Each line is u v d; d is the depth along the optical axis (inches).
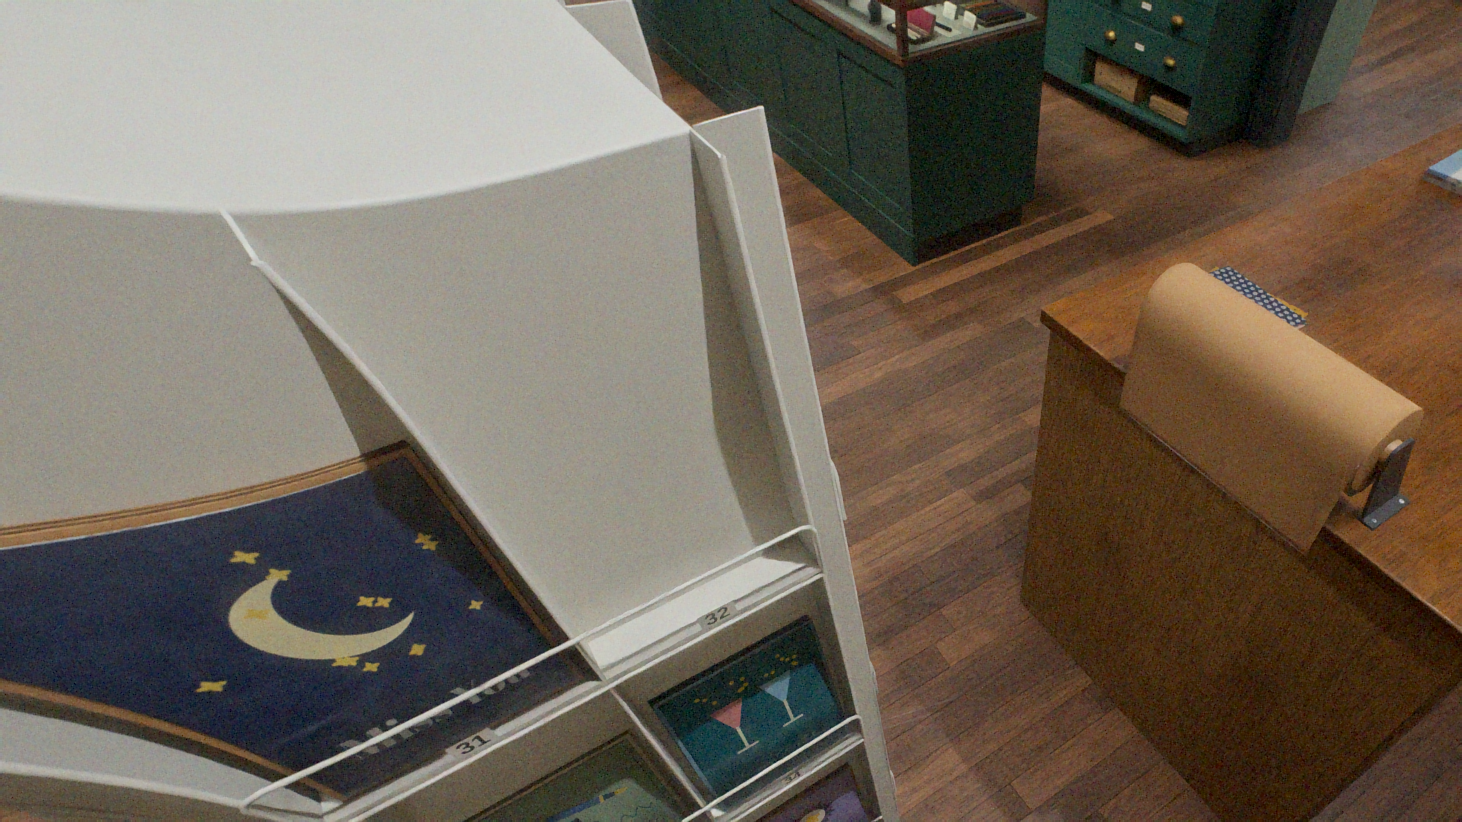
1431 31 178.32
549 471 13.80
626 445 14.41
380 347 10.91
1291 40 133.38
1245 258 57.29
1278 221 60.62
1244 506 44.11
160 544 11.08
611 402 13.63
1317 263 56.98
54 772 11.82
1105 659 71.85
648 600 17.48
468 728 15.55
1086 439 57.25
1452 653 39.05
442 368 11.55
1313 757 52.76
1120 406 49.19
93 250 9.43
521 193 10.66
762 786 24.99
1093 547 63.87
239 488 11.22
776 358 15.18
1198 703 61.89
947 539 87.47
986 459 95.37
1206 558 52.14
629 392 13.72
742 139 11.99
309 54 11.90
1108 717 74.01
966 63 103.23
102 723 12.67
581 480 14.33
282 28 12.20
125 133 10.05
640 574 16.80
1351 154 145.69
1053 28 153.48
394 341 10.96
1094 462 57.81
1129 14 137.35
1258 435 40.67
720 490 16.56
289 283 9.34
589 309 12.30
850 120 116.72
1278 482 41.08
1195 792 69.57
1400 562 39.85
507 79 12.22
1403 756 71.71
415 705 14.51
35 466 10.43
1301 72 138.21
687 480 15.84
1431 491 42.93
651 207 11.82
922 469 94.26
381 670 13.69
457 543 13.13
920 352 108.19
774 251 13.62
